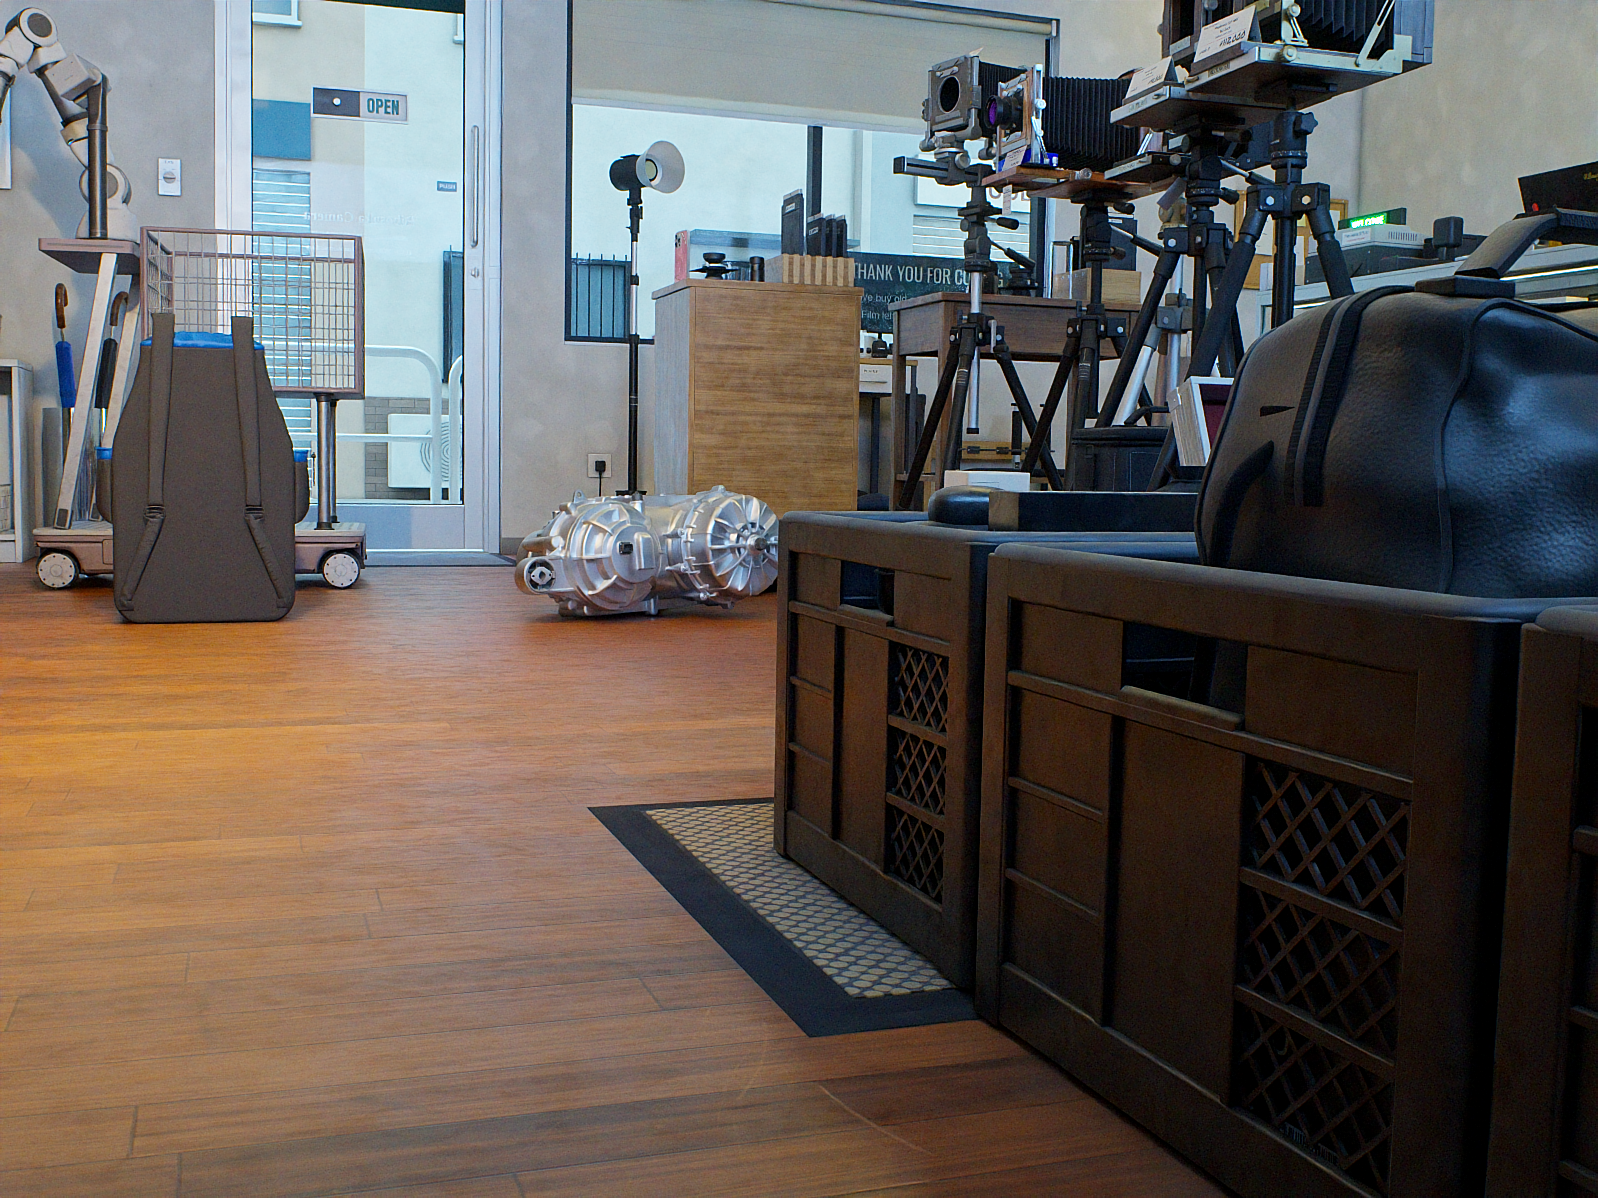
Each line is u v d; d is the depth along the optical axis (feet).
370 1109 2.767
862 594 4.607
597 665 8.798
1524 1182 1.890
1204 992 2.557
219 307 17.574
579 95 18.662
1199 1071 2.572
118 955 3.580
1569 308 2.684
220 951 3.628
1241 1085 2.470
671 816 5.033
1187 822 2.598
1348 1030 2.229
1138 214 21.027
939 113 12.847
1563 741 1.830
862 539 3.899
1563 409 2.260
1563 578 2.186
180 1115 2.720
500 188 18.475
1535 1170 1.873
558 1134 2.682
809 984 3.470
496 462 18.731
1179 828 2.620
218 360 10.469
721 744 6.419
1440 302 2.333
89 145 12.729
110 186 13.548
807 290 13.376
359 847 4.623
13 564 15.676
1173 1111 2.620
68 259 13.179
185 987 3.377
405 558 17.353
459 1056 3.024
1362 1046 2.193
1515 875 1.904
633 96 18.872
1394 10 8.524
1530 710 1.879
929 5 19.928
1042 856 3.058
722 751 6.265
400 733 6.534
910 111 20.040
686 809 5.138
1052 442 20.896
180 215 17.177
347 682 7.965
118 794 5.264
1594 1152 1.812
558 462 18.776
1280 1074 2.373
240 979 3.437
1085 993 2.911
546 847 4.669
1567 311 2.618
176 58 17.023
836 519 4.093
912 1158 2.614
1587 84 18.275
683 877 4.356
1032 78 11.778
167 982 3.406
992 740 3.206
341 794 5.339
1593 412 2.276
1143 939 2.726
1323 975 2.280
